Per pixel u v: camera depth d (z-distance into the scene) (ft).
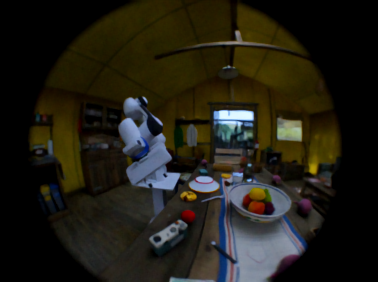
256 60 5.608
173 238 0.767
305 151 6.654
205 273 0.483
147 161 1.309
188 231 1.009
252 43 3.087
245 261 0.521
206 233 0.965
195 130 10.293
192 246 0.793
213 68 8.170
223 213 1.297
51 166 2.876
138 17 2.137
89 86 4.460
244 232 0.885
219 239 0.856
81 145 4.614
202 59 6.566
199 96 10.469
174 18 2.770
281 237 0.628
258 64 5.904
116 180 6.467
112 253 1.852
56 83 2.463
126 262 0.514
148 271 0.478
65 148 3.934
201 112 10.601
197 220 1.200
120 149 6.881
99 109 5.669
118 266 0.446
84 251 1.440
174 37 3.985
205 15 2.792
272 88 7.757
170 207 1.488
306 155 6.554
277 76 5.696
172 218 1.238
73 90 3.805
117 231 2.851
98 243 2.008
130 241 2.554
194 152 10.509
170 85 8.762
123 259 0.535
